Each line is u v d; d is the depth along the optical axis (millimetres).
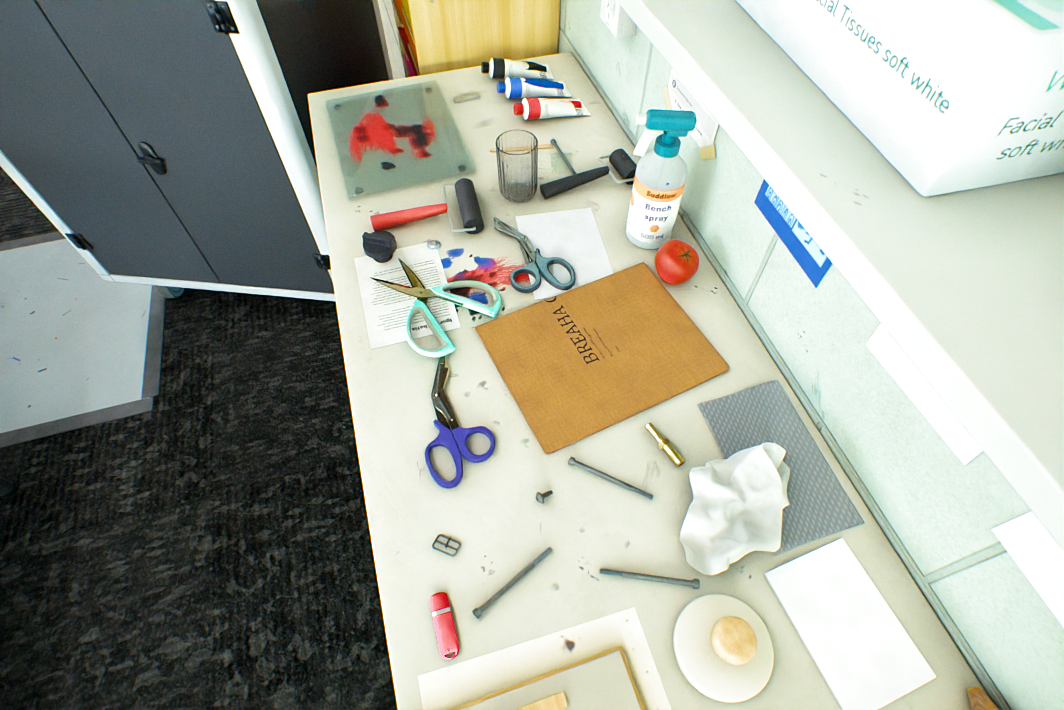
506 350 791
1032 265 270
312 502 1478
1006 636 532
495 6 1207
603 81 1127
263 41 1050
